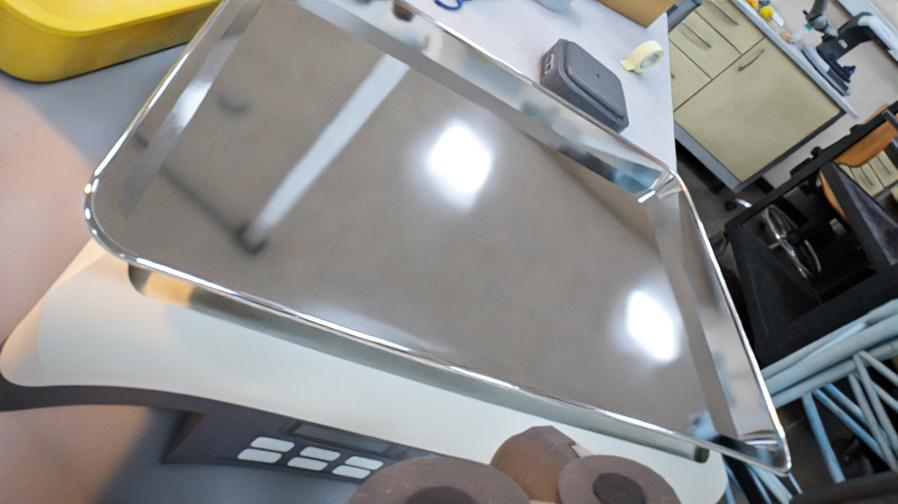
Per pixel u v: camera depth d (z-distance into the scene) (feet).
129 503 0.634
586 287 0.924
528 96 1.176
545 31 2.416
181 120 0.620
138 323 0.534
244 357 0.576
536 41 2.269
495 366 0.626
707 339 1.053
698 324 1.072
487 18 2.103
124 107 0.906
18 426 0.629
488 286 0.781
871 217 6.558
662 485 0.376
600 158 1.279
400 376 0.676
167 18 0.931
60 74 0.837
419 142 0.893
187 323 0.554
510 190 0.966
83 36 0.793
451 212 0.832
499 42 2.026
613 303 0.942
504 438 0.717
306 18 0.922
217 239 0.574
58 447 0.631
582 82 1.939
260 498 0.686
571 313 0.856
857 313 5.536
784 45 8.627
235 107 0.705
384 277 0.679
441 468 0.230
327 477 0.724
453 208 0.841
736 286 7.945
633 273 1.045
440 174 0.874
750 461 0.799
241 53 0.775
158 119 0.559
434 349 0.590
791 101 8.973
